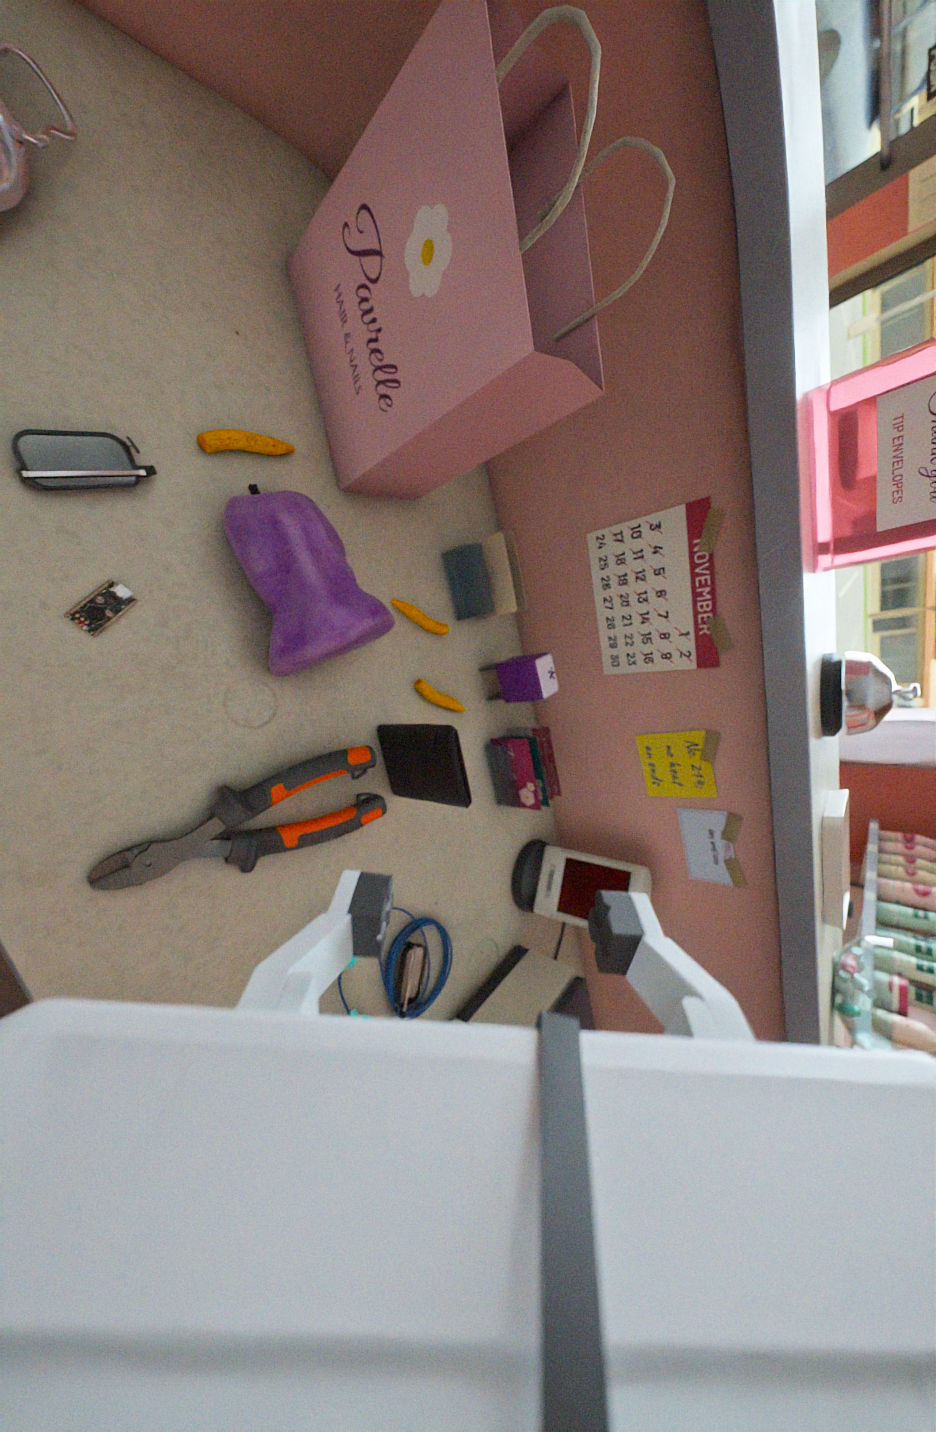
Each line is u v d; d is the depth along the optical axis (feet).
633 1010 2.118
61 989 0.825
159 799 0.934
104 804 0.868
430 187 0.820
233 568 1.037
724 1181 0.234
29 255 0.788
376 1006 1.334
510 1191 0.222
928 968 3.796
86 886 0.849
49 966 0.813
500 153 0.726
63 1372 0.171
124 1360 0.175
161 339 0.932
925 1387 0.189
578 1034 0.289
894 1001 3.637
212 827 0.968
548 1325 0.171
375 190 0.898
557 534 1.592
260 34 0.931
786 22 0.865
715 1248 0.213
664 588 1.412
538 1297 0.194
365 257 0.959
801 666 1.139
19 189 0.749
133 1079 0.245
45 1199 0.203
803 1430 0.177
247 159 1.054
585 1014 1.604
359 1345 0.183
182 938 0.966
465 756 1.609
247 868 1.000
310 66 0.995
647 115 0.998
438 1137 0.237
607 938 0.410
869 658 1.326
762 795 1.426
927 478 1.023
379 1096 0.250
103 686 0.866
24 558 0.786
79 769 0.841
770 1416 0.179
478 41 0.702
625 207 1.117
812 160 1.156
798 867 1.302
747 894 1.565
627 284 0.883
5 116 0.737
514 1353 0.186
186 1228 0.200
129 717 0.896
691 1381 0.184
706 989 0.356
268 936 1.100
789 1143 0.252
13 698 0.777
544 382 0.923
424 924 1.422
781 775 1.252
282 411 1.118
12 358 0.774
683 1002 0.344
